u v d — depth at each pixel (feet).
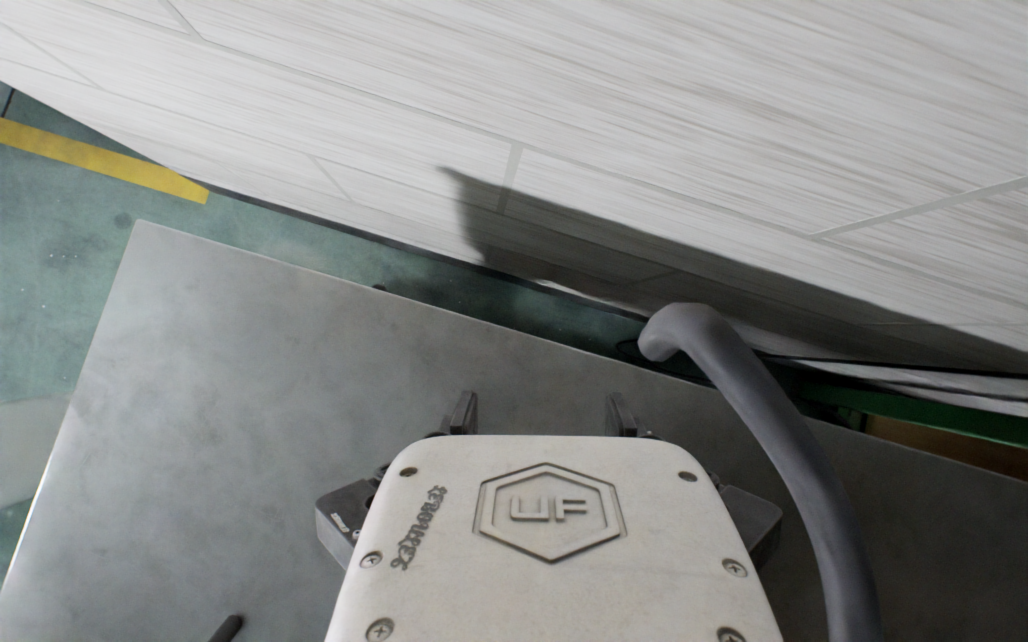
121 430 1.077
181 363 1.097
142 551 1.065
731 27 0.539
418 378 1.141
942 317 1.371
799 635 1.182
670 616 0.320
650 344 0.277
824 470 0.232
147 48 1.111
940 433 3.238
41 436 1.925
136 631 1.054
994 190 0.696
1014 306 1.122
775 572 1.187
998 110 0.545
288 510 1.097
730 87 0.642
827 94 0.600
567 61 0.690
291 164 1.865
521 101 0.845
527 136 0.981
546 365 1.170
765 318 2.146
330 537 0.525
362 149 1.400
